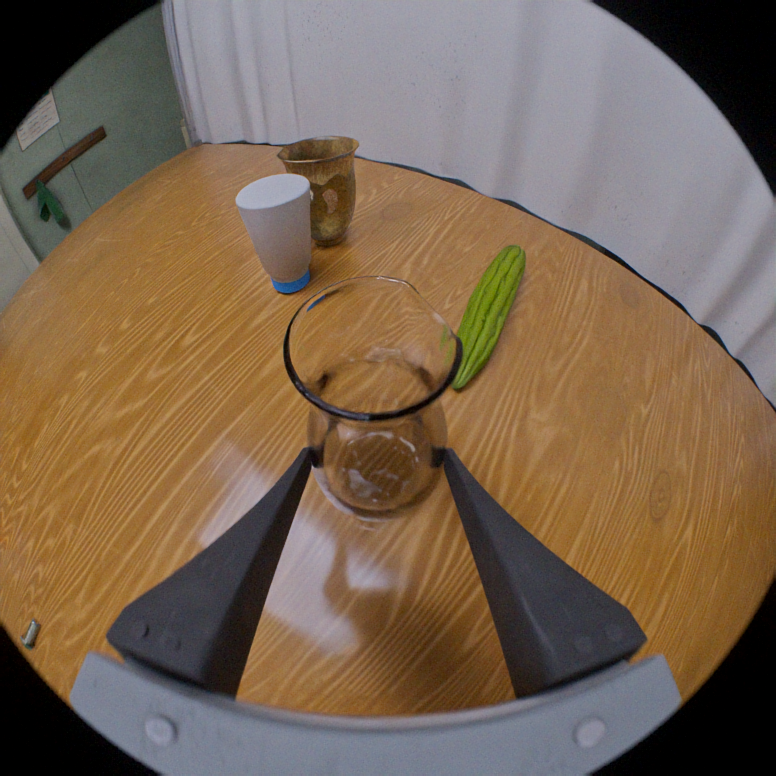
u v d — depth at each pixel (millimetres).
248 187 233
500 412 249
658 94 138
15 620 112
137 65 618
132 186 570
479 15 185
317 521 212
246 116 529
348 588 189
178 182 515
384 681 154
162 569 188
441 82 306
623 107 190
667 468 213
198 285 332
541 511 209
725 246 205
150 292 335
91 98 561
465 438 239
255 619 73
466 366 247
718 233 204
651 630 142
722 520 174
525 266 309
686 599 146
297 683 152
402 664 161
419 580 191
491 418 247
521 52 205
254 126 545
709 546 166
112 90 626
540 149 318
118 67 540
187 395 262
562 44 166
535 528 203
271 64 384
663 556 175
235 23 290
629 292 322
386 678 156
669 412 241
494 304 255
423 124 389
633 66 128
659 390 253
